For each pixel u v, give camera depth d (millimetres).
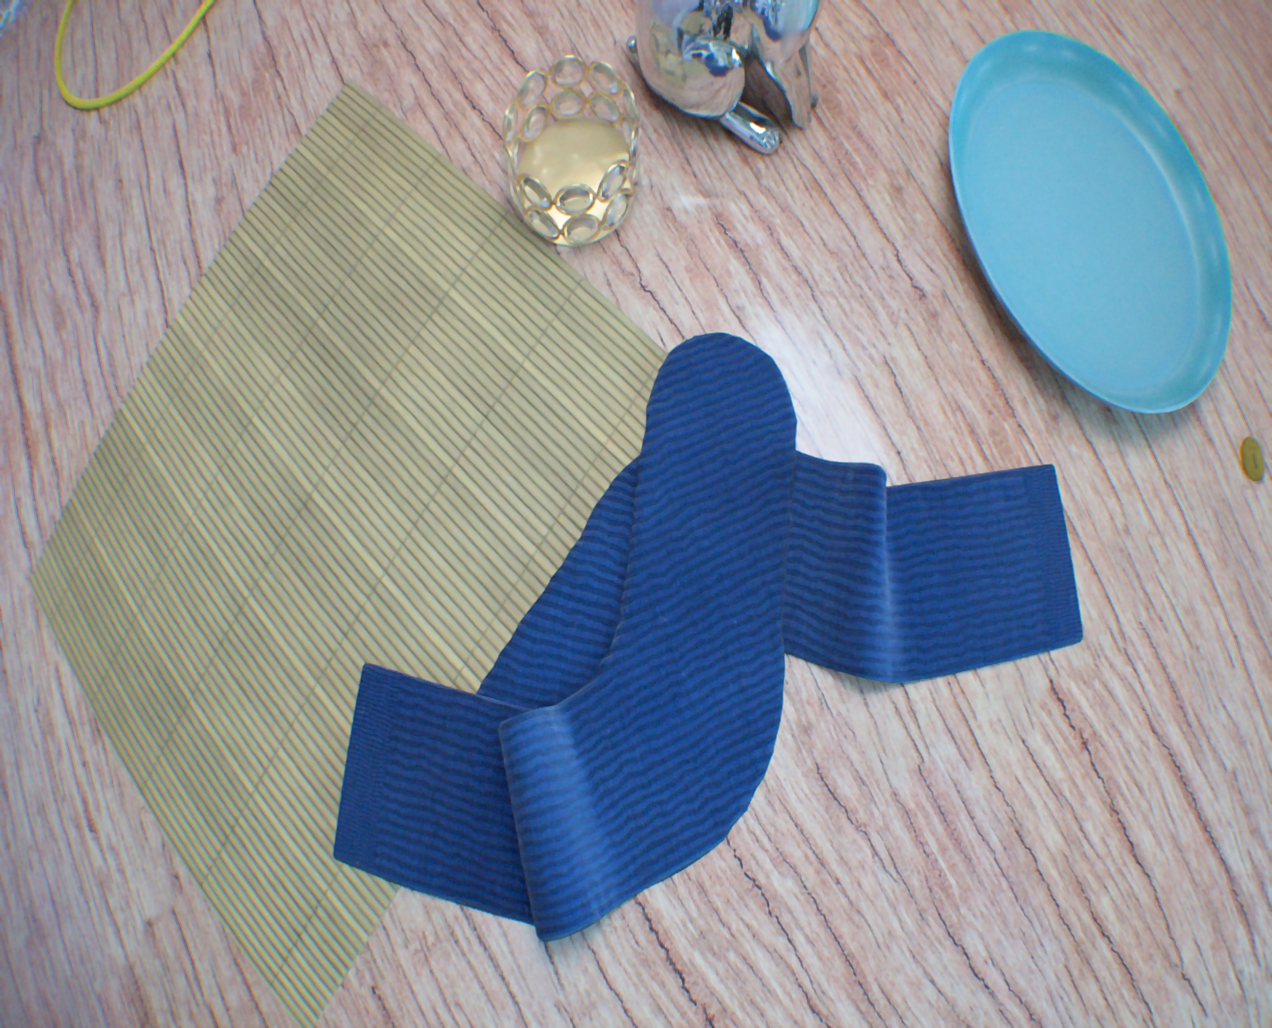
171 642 436
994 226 496
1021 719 434
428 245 492
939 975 404
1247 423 477
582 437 465
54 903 399
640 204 501
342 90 522
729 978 405
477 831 414
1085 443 471
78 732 425
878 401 474
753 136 501
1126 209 504
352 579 446
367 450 463
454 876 411
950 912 411
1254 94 554
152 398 471
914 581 447
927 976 404
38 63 556
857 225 500
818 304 487
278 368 474
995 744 431
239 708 429
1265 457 472
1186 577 452
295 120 520
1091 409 476
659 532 447
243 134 519
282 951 400
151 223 505
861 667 423
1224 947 399
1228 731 430
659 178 506
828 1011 401
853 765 429
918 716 435
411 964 404
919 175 510
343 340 478
